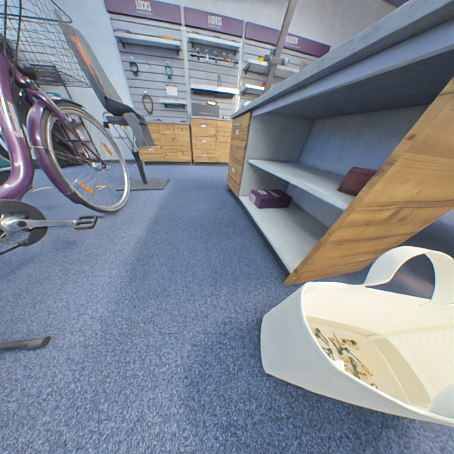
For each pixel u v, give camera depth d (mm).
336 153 674
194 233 808
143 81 1941
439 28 146
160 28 1630
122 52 1715
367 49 201
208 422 258
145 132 1277
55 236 711
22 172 418
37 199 1096
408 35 166
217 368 329
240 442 239
